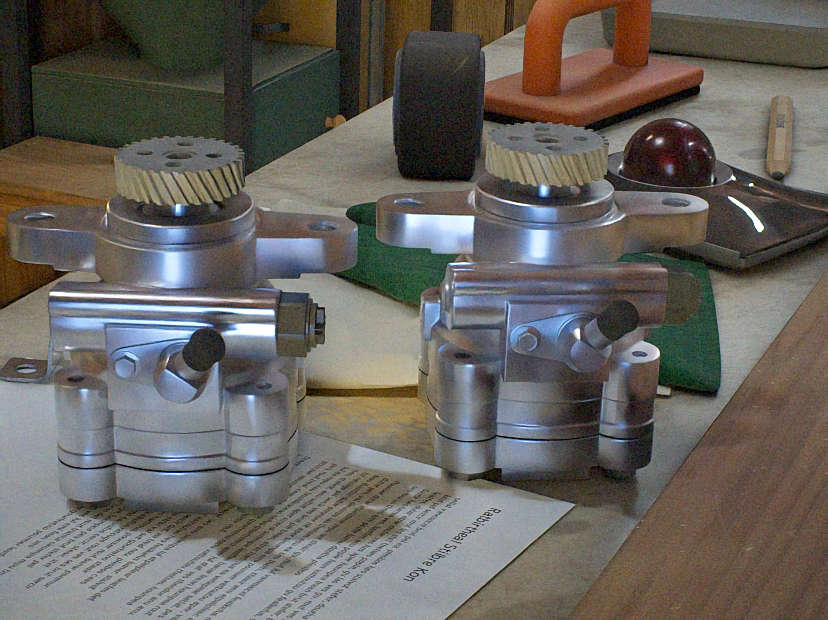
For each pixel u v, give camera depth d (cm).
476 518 64.6
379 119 112.2
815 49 126.2
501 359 65.5
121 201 63.8
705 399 74.9
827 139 111.0
